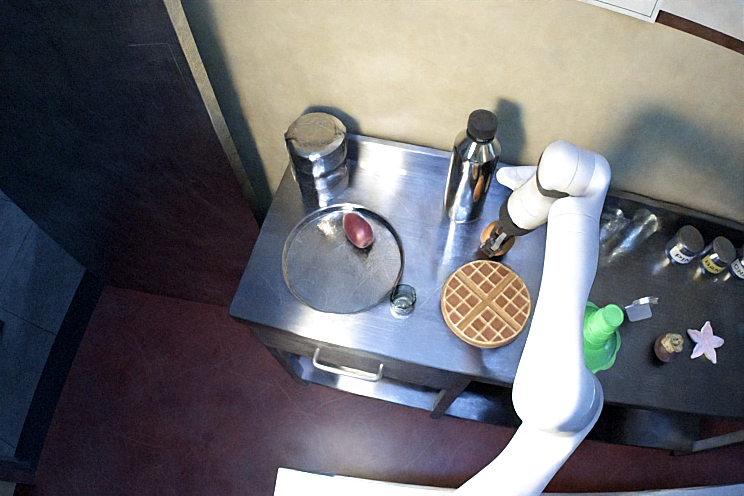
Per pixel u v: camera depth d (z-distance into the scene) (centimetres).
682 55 63.1
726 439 115.6
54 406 161.6
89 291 186.8
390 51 81.5
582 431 47.7
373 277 95.5
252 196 109.5
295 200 104.8
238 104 104.7
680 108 72.3
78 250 154.9
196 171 98.0
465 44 75.8
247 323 93.4
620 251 97.1
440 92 87.4
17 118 86.4
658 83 69.7
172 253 141.5
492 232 87.0
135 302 184.3
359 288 94.4
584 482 147.3
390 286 94.5
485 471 51.2
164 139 88.9
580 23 65.3
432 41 77.1
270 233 100.9
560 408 44.2
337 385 150.6
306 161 92.0
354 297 93.5
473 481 50.4
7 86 76.6
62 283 188.7
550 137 89.6
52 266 193.0
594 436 139.0
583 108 80.4
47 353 172.6
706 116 71.4
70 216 129.2
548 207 68.8
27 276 190.6
